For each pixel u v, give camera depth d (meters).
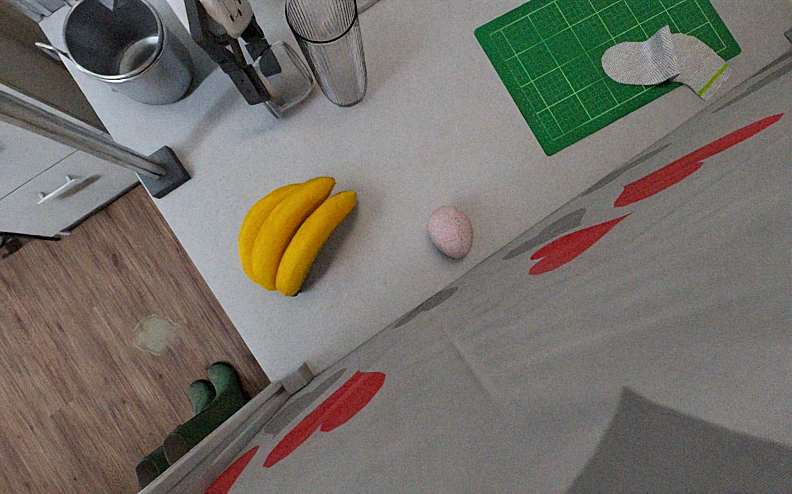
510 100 0.392
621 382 0.061
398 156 0.387
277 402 0.316
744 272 0.068
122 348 1.154
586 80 0.390
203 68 0.395
